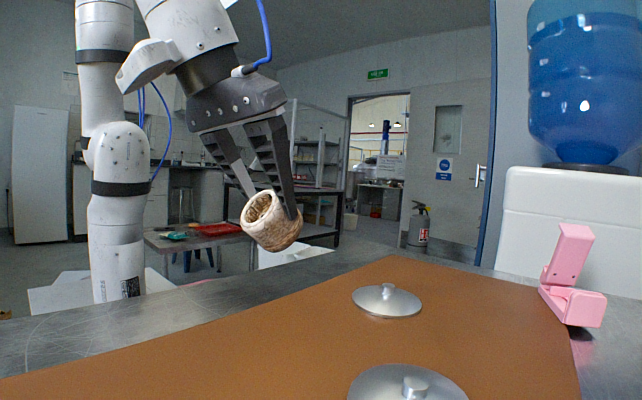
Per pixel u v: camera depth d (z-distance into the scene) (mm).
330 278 350
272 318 230
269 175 271
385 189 6362
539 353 180
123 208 378
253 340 194
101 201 353
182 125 3977
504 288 322
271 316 233
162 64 179
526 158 742
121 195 372
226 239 1827
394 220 6251
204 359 164
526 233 448
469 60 2971
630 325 212
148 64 165
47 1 2282
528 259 445
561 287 266
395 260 432
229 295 274
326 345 197
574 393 131
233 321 217
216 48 216
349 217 4771
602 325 219
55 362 130
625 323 217
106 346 160
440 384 144
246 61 4667
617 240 346
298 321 229
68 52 2613
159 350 163
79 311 192
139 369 141
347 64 4137
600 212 365
